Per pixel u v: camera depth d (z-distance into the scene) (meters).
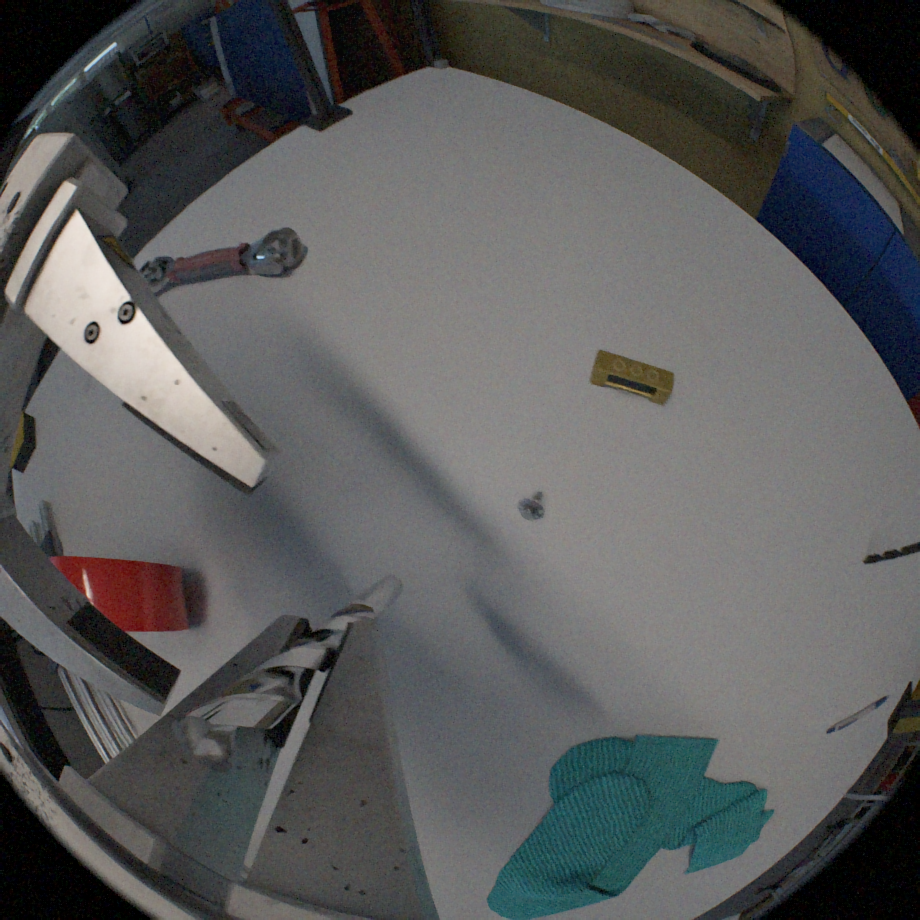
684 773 0.217
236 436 0.068
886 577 0.226
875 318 0.444
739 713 0.231
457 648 0.279
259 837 0.239
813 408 0.285
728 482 0.283
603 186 0.377
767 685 0.232
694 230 0.349
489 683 0.269
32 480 0.392
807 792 0.172
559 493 0.299
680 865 0.184
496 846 0.226
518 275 0.354
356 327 0.359
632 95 0.866
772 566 0.259
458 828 0.235
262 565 0.312
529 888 0.190
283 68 1.136
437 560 0.298
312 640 0.089
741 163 0.761
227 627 0.302
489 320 0.344
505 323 0.341
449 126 0.438
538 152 0.403
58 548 0.344
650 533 0.283
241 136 1.976
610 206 0.367
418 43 1.272
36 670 0.668
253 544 0.318
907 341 0.376
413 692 0.273
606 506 0.292
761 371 0.302
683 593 0.267
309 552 0.311
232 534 0.323
